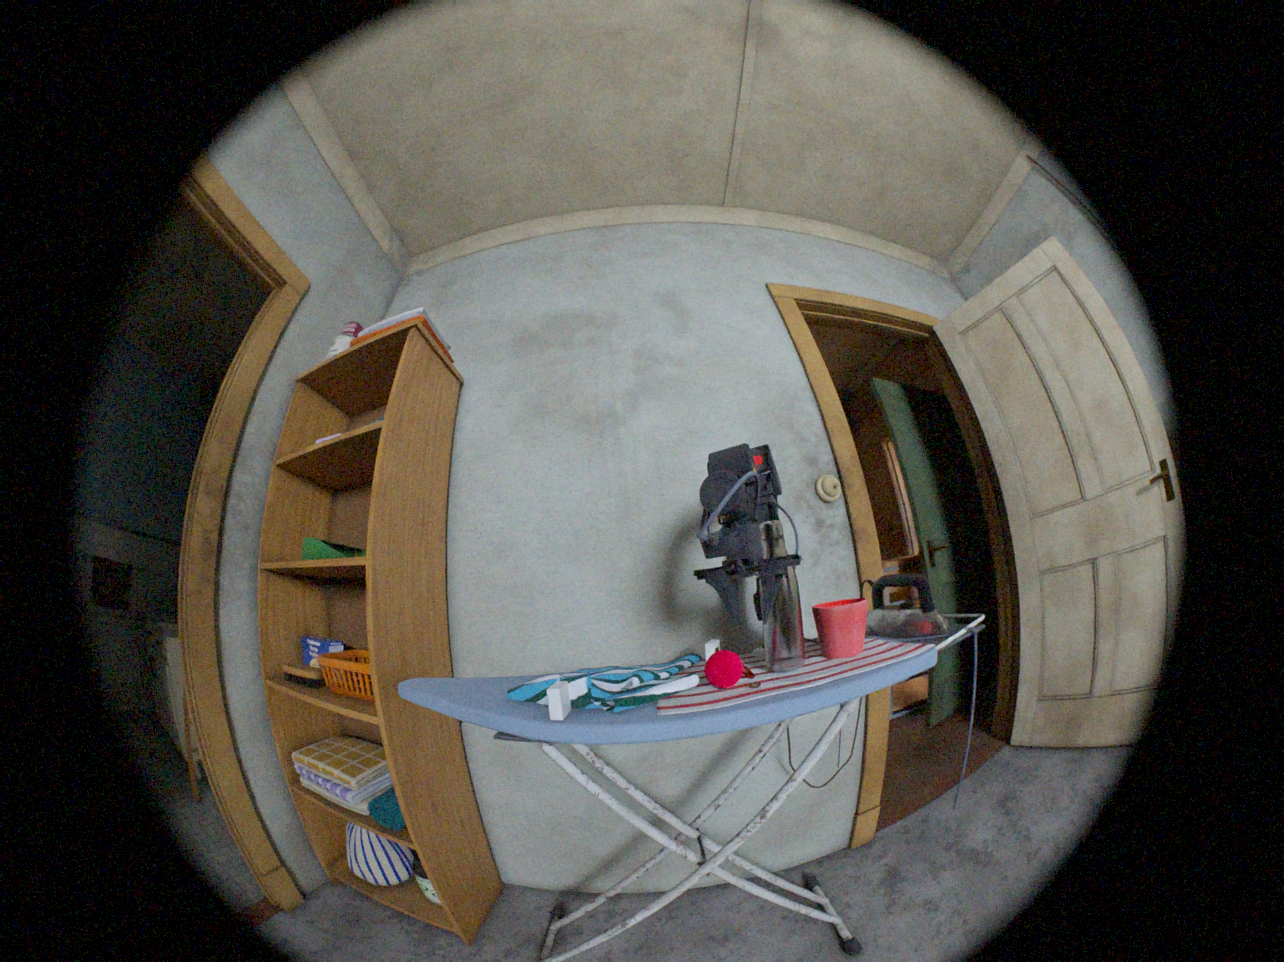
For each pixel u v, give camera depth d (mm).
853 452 862
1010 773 402
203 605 343
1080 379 336
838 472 863
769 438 902
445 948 251
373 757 597
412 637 636
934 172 534
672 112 646
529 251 1177
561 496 889
